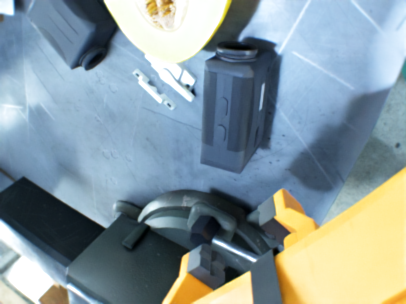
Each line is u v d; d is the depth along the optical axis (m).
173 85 0.389
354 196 1.296
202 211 0.411
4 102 0.578
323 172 0.377
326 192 0.386
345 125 0.341
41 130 0.562
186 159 0.452
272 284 0.100
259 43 0.341
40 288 3.256
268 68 0.329
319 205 0.398
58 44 0.394
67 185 0.600
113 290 0.376
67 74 0.475
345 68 0.315
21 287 3.586
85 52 0.390
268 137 0.387
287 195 0.155
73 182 0.587
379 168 1.198
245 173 0.423
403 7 0.263
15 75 0.530
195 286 0.166
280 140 0.382
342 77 0.320
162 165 0.475
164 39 0.304
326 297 0.085
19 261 3.166
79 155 0.545
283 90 0.354
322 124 0.352
